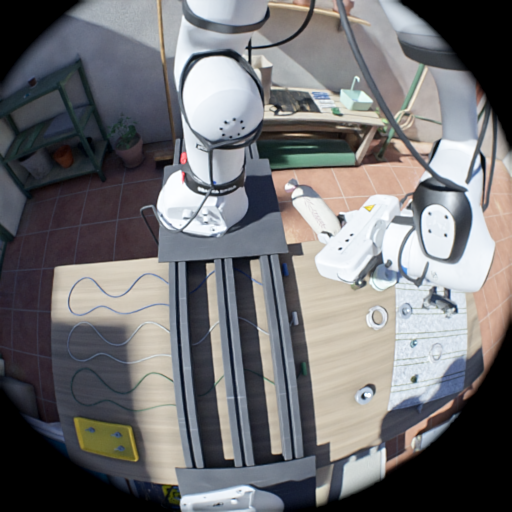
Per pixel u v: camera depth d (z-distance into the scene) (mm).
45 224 1518
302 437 420
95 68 1181
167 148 1852
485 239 193
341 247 390
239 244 594
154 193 1645
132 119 1646
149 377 484
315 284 600
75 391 440
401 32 134
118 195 1637
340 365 504
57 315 531
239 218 618
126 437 398
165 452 392
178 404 426
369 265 346
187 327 507
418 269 292
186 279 562
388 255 330
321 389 478
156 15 973
